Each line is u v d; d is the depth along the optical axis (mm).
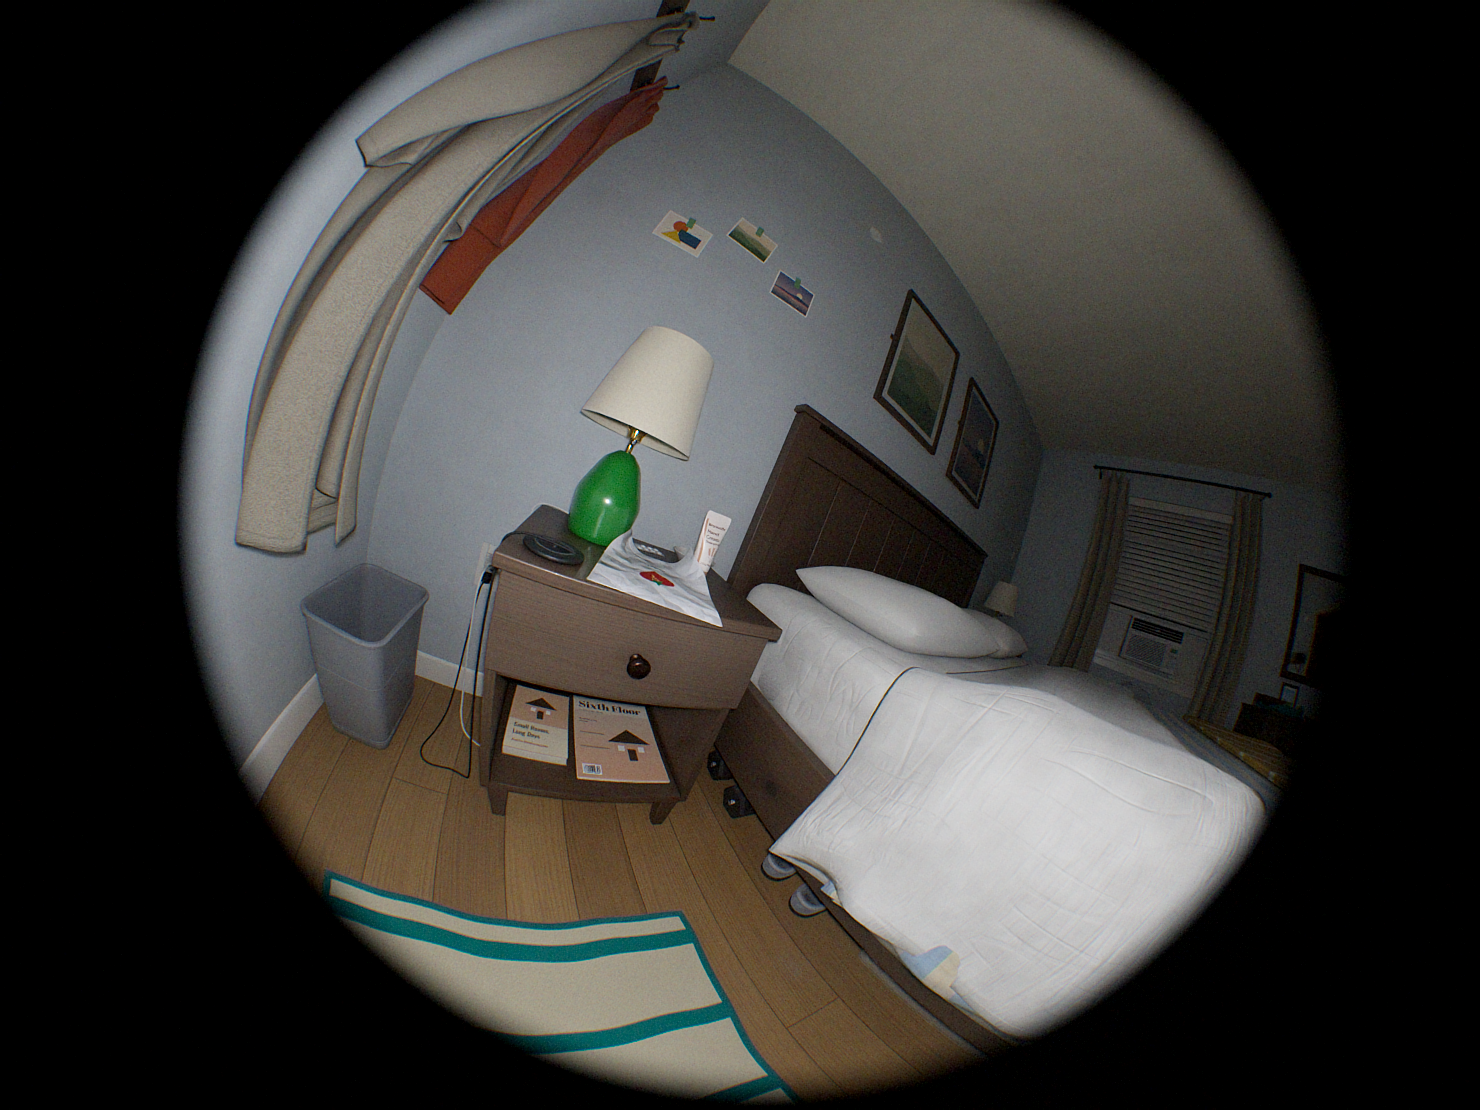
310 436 122
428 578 516
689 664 464
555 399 629
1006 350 1639
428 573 515
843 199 902
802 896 380
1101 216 526
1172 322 631
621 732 638
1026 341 1466
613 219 581
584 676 383
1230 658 568
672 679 453
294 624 158
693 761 536
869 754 389
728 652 496
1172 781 90
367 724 237
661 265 678
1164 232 350
